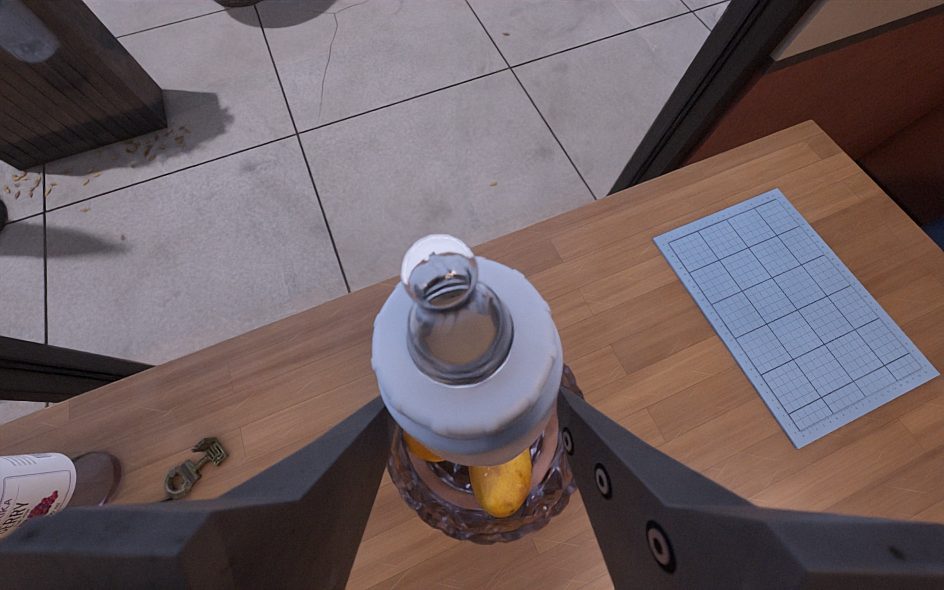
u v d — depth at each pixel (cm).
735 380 43.5
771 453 40.6
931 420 41.8
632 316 46.4
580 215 51.7
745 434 41.4
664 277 48.2
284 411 42.5
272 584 6.0
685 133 86.7
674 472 7.3
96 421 42.2
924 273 48.3
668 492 6.7
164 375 44.0
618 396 42.9
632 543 7.5
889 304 46.8
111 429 41.8
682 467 7.4
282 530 6.2
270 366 44.3
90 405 42.8
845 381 43.1
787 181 53.6
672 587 6.3
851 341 44.8
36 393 72.3
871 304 46.5
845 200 52.4
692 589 5.8
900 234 50.4
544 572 36.8
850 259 49.0
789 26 63.0
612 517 8.3
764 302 46.6
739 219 51.0
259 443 41.2
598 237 50.4
